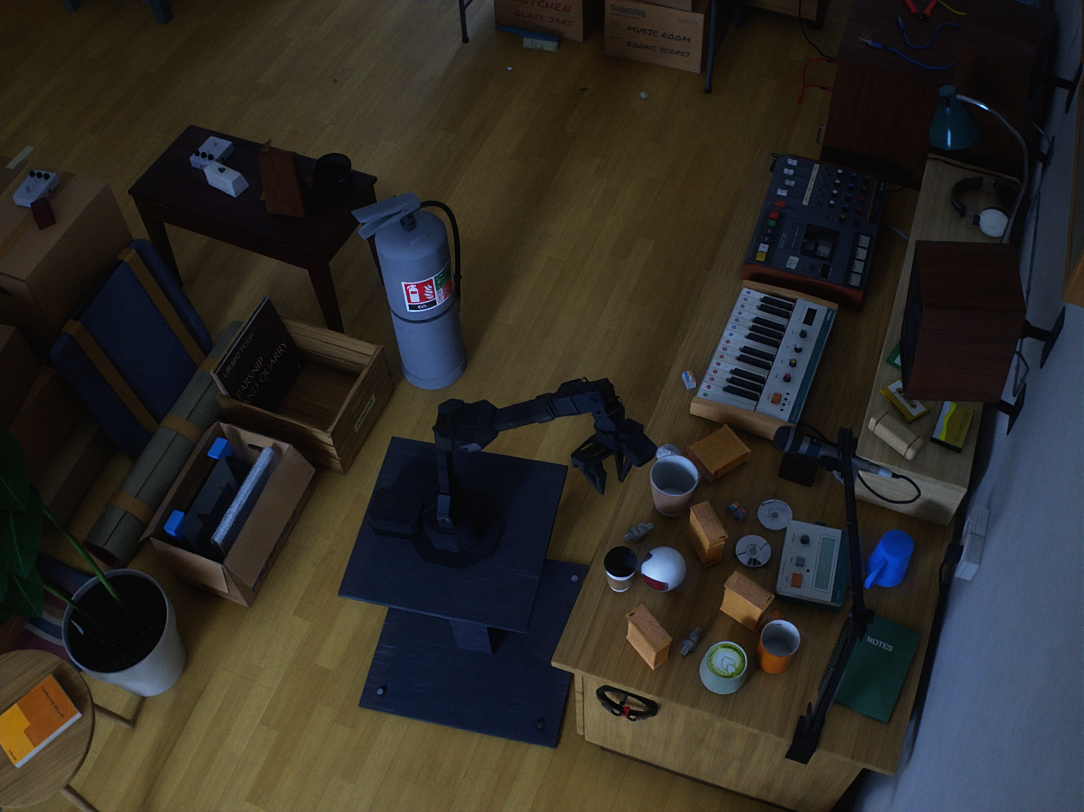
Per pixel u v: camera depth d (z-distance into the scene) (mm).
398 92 4312
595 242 3798
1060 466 1547
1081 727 1067
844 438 1929
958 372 1895
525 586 2397
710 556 2241
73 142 4270
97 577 2823
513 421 2041
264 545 2961
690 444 2440
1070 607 1265
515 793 2751
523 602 2376
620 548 2182
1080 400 1530
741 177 3960
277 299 3713
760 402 2418
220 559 3110
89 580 2815
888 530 2299
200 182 3357
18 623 2749
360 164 4076
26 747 2307
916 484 2219
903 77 2615
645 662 2159
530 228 3847
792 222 2716
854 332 2600
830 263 2636
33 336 3098
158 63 4538
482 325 3609
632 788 2746
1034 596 1473
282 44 4550
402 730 2856
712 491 2371
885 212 2824
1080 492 1383
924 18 2739
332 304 3385
